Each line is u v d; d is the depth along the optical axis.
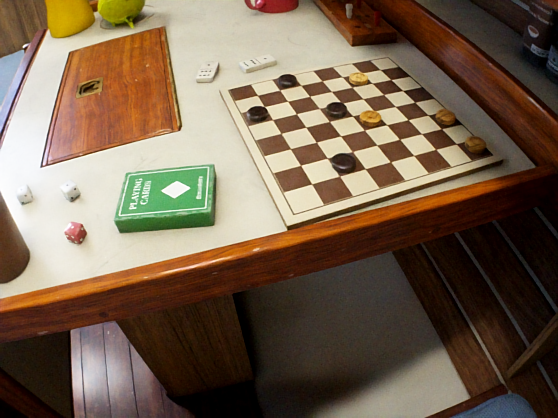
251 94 0.541
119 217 0.397
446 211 0.389
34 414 0.527
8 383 0.455
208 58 0.633
